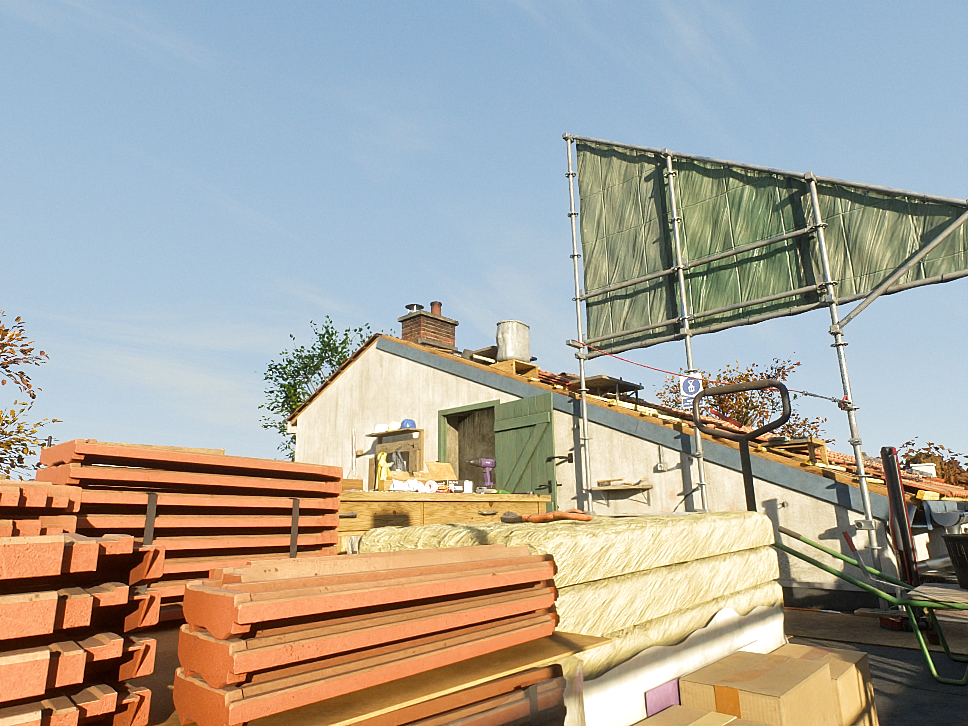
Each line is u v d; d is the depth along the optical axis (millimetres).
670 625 1301
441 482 3632
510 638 636
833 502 4580
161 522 866
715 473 5228
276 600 454
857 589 4373
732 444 5206
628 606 1184
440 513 2998
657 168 6131
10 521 553
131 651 421
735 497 5079
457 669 607
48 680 353
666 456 5563
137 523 843
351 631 498
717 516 1623
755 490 4979
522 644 717
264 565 585
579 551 1094
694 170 5852
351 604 500
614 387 6655
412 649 558
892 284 4410
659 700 1178
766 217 5317
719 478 5197
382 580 547
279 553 1005
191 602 482
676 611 1356
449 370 7766
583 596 1084
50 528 589
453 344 10416
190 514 944
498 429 6902
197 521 903
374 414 8740
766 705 1118
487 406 7227
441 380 7872
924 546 5446
